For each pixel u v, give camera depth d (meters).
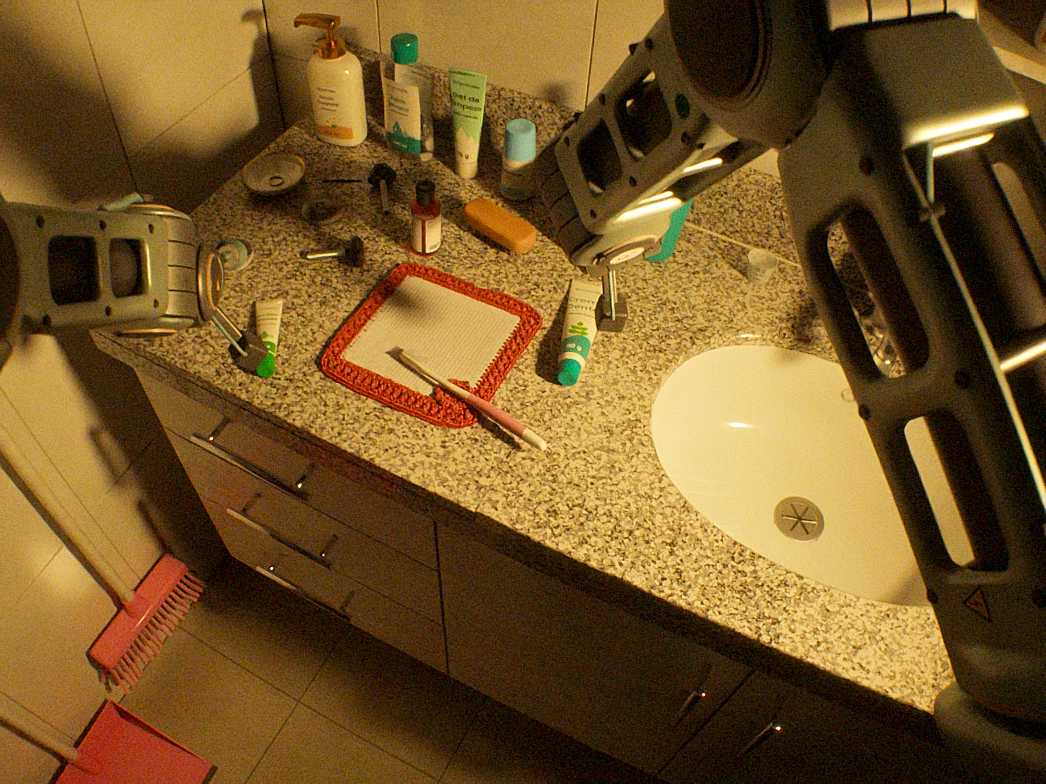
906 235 0.228
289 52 1.127
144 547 1.332
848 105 0.232
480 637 1.060
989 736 0.239
